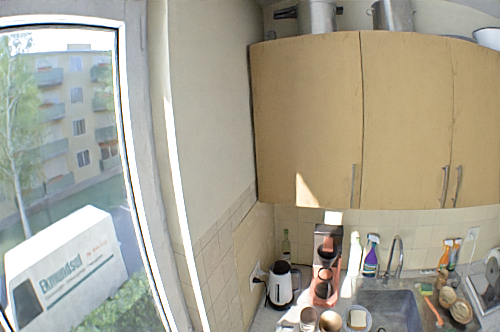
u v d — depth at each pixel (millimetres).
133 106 465
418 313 755
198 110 625
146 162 512
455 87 563
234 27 840
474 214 776
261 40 1174
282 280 1055
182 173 558
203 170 654
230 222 829
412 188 737
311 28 846
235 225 872
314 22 832
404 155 735
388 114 740
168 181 571
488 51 416
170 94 508
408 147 721
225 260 785
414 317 787
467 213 809
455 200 602
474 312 490
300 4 851
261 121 992
